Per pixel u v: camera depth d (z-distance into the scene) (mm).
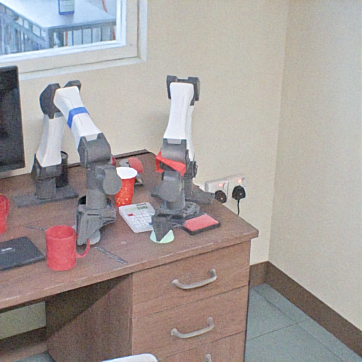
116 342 2713
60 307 3079
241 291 2775
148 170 3053
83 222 2439
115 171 2366
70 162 3086
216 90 3301
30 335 3272
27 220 2696
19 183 2928
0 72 2634
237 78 3331
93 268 2455
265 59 3368
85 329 2915
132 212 2727
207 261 2652
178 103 2549
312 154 3377
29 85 2895
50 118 2580
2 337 3210
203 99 3285
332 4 3116
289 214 3581
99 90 3039
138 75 3099
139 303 2573
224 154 3436
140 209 2745
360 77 3066
